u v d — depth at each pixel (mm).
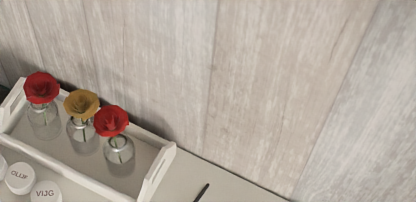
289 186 833
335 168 740
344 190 773
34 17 780
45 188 835
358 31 537
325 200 818
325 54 582
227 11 597
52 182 839
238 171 868
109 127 776
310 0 534
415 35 511
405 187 703
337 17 535
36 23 791
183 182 869
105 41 748
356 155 697
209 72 698
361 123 643
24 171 843
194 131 831
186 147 882
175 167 877
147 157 874
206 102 755
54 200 830
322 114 663
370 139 659
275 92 670
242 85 688
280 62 623
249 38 615
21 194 850
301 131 709
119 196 826
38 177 863
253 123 744
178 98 778
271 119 718
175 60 710
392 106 598
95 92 874
